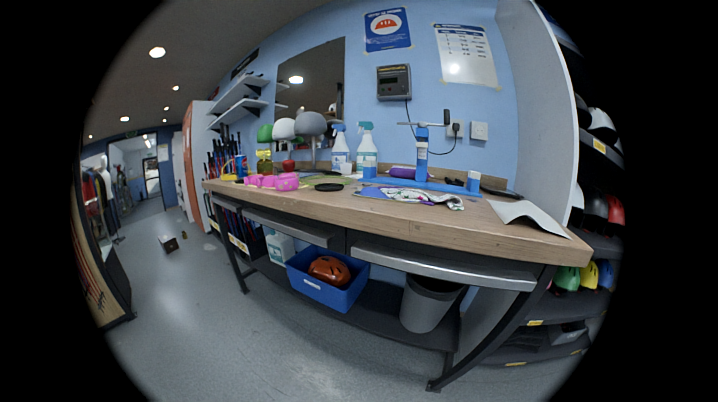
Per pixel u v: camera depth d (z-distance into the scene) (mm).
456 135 591
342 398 425
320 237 373
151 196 4435
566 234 130
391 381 505
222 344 582
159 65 505
